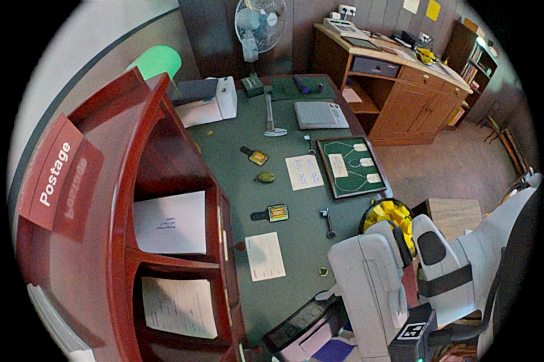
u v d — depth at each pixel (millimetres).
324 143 512
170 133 200
